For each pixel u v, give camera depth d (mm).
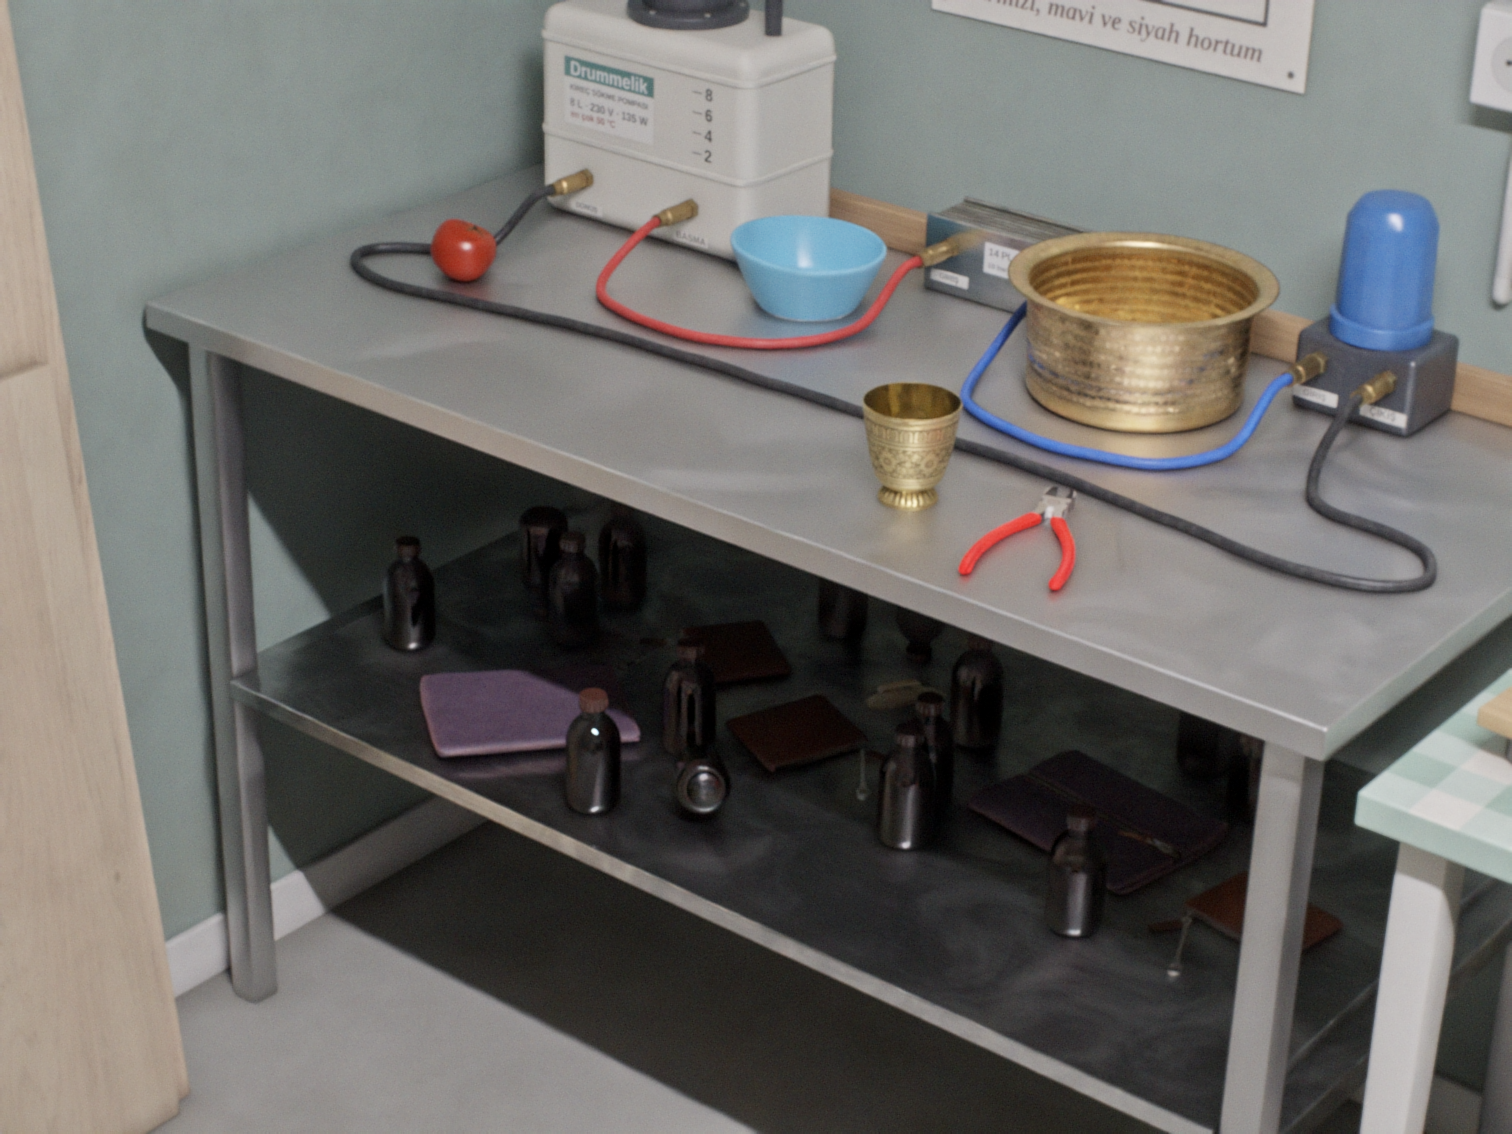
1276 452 2544
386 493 3200
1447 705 2811
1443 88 2595
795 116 2907
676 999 3177
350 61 2962
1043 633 2240
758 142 2873
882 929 2583
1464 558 2361
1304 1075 2417
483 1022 3131
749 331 2772
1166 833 2713
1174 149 2795
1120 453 2534
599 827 2728
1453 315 2665
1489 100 2528
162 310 2798
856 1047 3105
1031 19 2843
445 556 3310
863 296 2814
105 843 2830
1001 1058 3092
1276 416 2615
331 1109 2987
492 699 2906
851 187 3062
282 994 3169
